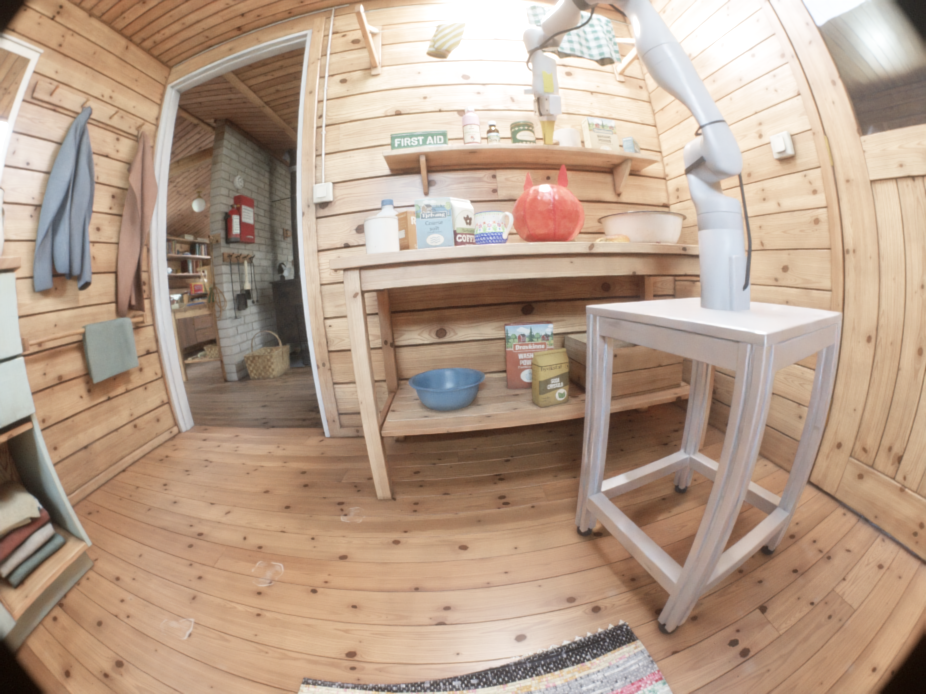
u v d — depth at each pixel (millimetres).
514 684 339
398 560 678
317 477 1052
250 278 2669
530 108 1195
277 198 3156
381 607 531
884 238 325
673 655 317
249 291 2548
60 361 640
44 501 346
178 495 827
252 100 1680
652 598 465
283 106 1910
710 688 215
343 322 1310
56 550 274
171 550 567
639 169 1233
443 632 470
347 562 662
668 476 875
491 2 1076
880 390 370
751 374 294
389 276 836
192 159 2035
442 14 1082
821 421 373
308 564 640
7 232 328
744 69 601
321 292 1285
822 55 283
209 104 1677
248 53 1055
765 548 450
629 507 778
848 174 387
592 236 1302
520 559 661
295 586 561
